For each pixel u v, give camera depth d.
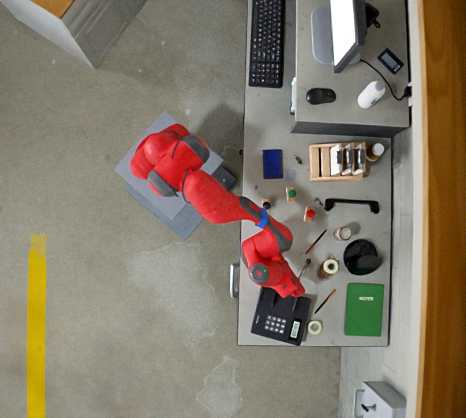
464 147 0.627
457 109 0.630
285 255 2.252
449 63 0.634
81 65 3.205
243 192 2.263
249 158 2.273
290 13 2.320
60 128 3.176
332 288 2.250
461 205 0.623
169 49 3.228
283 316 2.186
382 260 2.264
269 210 2.262
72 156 3.168
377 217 2.275
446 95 0.631
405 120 2.061
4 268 3.111
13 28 3.206
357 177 2.164
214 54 3.235
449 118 0.629
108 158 3.174
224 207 1.755
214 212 1.752
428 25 0.636
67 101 3.188
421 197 0.654
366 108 2.058
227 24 3.250
